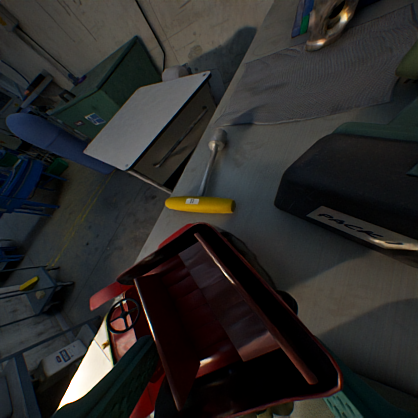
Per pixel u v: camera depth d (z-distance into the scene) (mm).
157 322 55
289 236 124
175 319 64
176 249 84
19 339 1169
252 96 213
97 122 920
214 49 700
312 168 65
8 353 1058
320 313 99
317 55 189
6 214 4119
